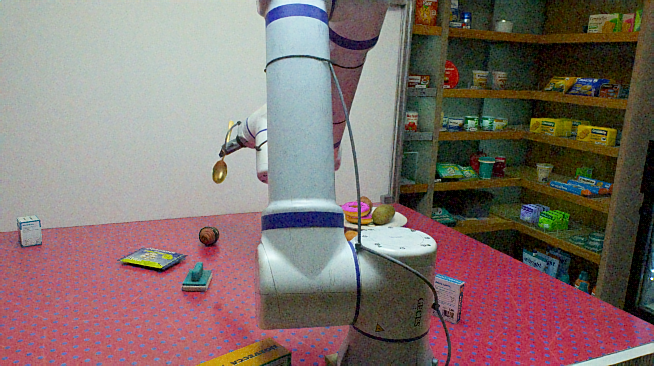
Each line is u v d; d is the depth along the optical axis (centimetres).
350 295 92.1
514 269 166.8
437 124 268.5
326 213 94.3
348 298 92.1
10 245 166.8
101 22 177.2
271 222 94.7
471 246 186.4
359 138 228.7
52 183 181.7
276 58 100.8
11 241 170.3
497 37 272.2
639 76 232.8
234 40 197.1
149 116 190.2
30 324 119.7
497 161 303.6
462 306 139.1
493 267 167.6
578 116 309.3
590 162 303.2
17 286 138.5
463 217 312.9
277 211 94.1
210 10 191.1
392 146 235.3
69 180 183.7
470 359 113.9
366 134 229.7
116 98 184.3
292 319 91.6
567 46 314.1
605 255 251.4
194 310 130.0
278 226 93.5
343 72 124.7
